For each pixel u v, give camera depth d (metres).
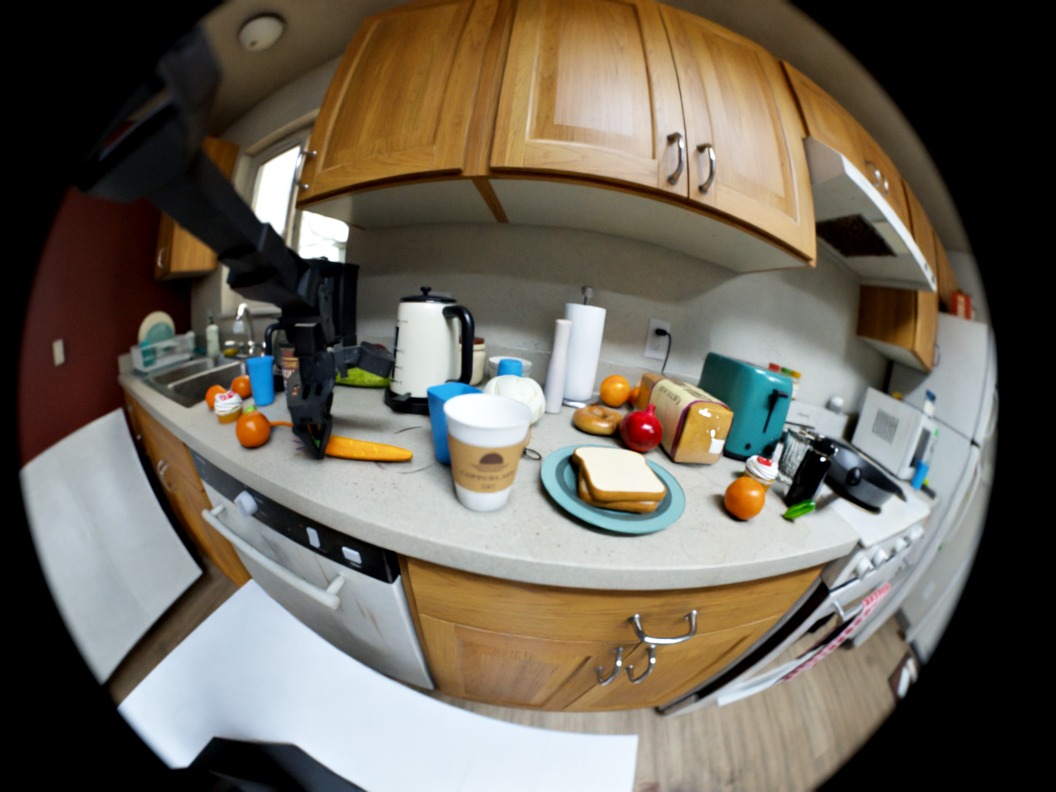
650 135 0.313
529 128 0.342
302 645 0.157
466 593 0.303
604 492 0.286
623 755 0.091
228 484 0.352
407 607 0.382
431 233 0.731
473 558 0.246
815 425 0.642
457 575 0.292
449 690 0.504
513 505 0.311
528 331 0.789
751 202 0.308
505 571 0.247
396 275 0.786
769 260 0.427
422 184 0.436
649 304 0.709
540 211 0.571
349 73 0.291
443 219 0.682
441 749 0.102
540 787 0.072
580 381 0.658
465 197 0.513
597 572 0.232
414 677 0.517
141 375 0.516
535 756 0.101
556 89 0.299
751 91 0.181
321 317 0.263
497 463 0.265
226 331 0.969
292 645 0.152
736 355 0.701
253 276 0.153
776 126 0.207
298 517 0.320
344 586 0.371
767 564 0.207
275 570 0.316
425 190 0.468
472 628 0.336
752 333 0.667
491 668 0.394
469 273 0.758
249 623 0.149
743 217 0.324
